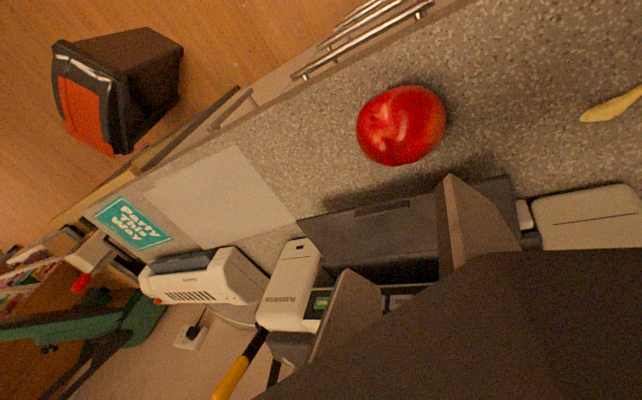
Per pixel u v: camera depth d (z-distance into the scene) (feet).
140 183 1.622
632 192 0.781
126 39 3.604
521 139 0.846
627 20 0.588
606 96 0.702
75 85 3.128
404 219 0.955
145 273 2.235
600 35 0.622
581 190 0.874
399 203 0.891
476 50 0.720
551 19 0.630
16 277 9.383
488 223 0.256
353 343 0.169
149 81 3.782
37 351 4.150
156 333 4.066
